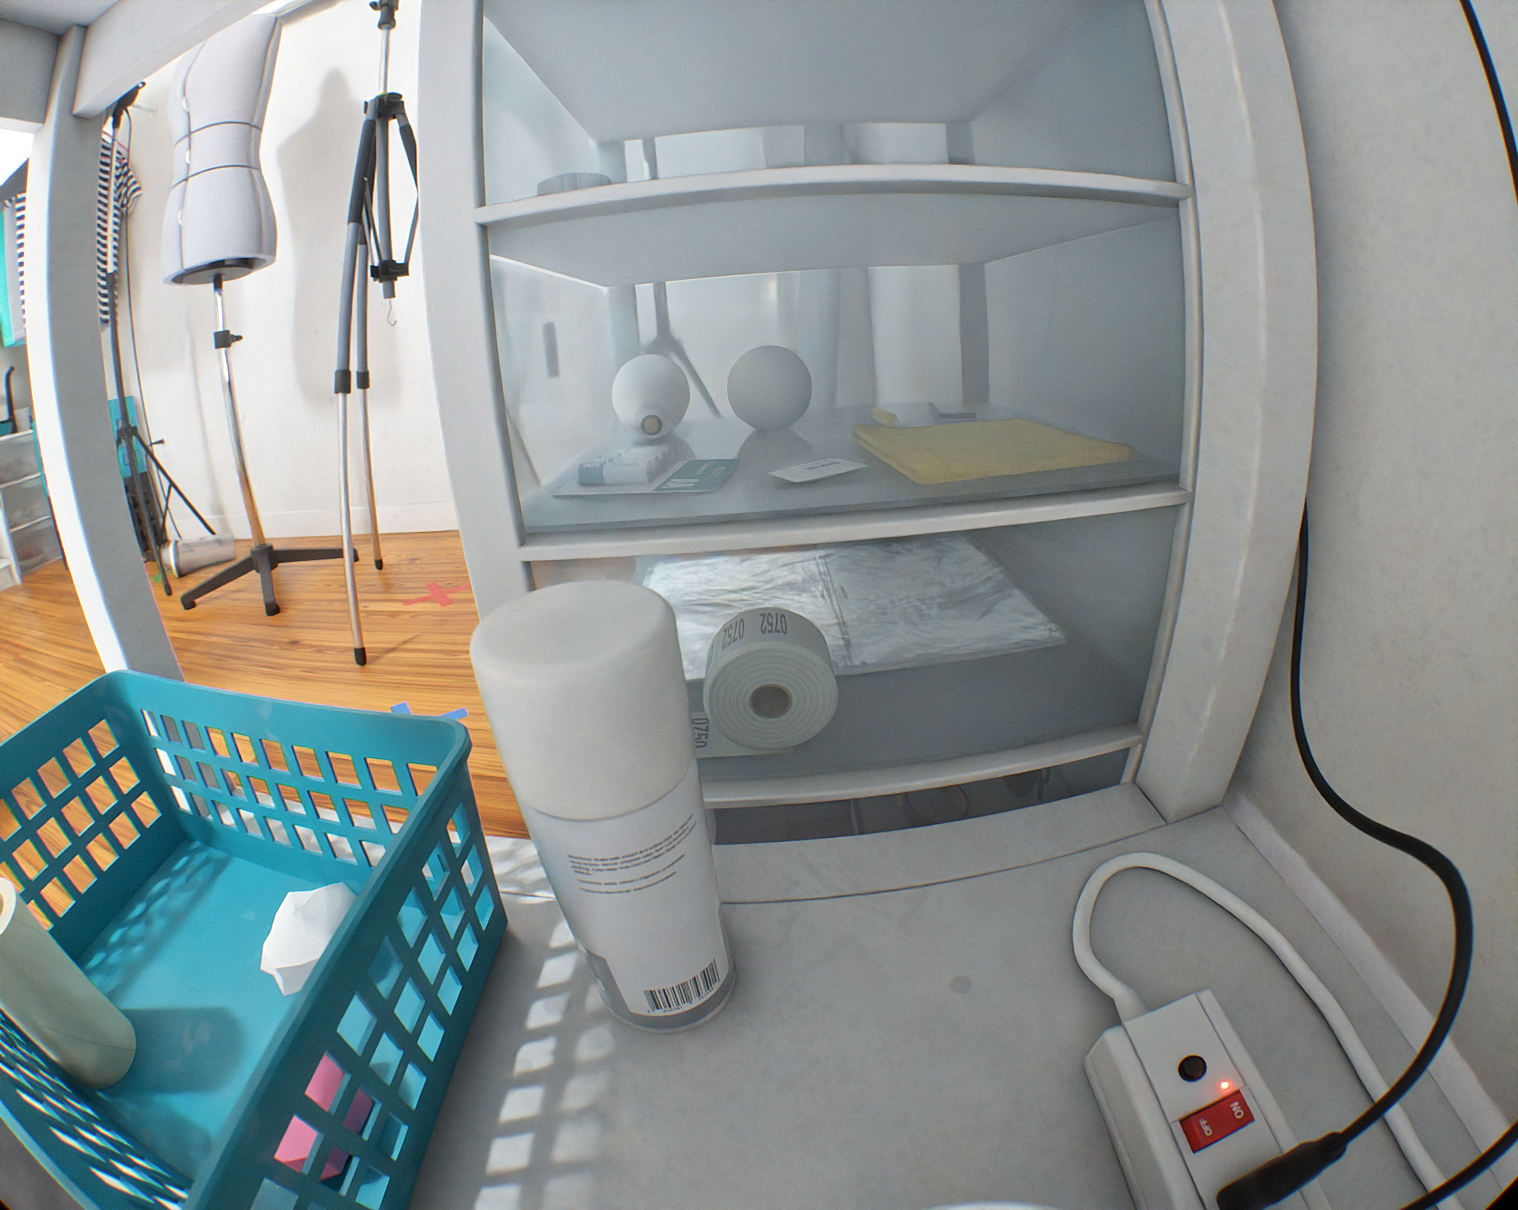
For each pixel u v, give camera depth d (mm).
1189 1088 93
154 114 1223
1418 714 145
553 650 151
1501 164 84
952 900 243
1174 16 193
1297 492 210
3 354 1241
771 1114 143
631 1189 108
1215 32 171
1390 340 169
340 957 106
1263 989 133
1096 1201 75
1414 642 156
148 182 1284
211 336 1416
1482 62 68
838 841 296
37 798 341
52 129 162
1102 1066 123
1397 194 146
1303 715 226
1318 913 172
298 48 1220
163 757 255
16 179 616
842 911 247
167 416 1472
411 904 237
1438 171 119
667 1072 163
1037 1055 148
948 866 266
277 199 1330
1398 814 142
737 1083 158
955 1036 168
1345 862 166
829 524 292
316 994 91
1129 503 285
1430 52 98
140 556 266
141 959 139
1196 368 269
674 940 172
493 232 281
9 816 285
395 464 1507
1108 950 189
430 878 236
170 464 1511
